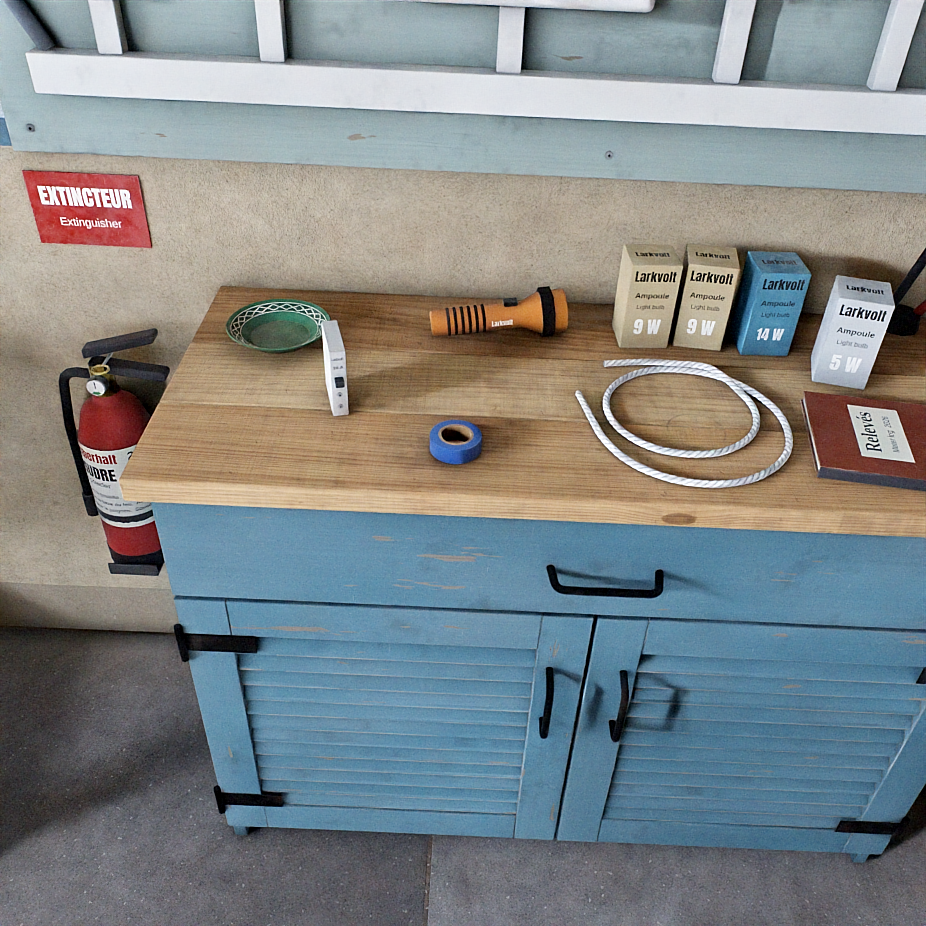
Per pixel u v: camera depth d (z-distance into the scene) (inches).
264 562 39.36
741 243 47.20
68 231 47.56
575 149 43.56
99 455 50.36
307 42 40.88
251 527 38.09
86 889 52.32
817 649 41.97
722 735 46.95
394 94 41.06
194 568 39.71
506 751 47.79
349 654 43.23
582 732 46.39
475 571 39.36
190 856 54.10
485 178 45.37
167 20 40.46
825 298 49.02
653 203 45.98
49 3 40.16
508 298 45.22
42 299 50.27
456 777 49.85
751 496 36.70
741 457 38.75
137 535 54.25
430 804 51.32
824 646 41.83
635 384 42.98
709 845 52.92
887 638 41.38
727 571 38.96
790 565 38.64
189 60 40.42
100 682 63.81
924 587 39.25
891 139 42.87
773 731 46.23
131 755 59.32
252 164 45.23
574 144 43.41
